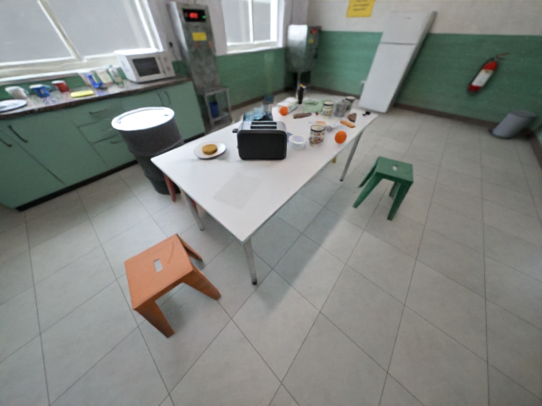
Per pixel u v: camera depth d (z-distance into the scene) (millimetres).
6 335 1006
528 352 953
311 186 1922
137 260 883
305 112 1520
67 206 1714
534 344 976
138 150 1454
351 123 1353
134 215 1633
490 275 1243
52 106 1471
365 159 2302
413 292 1165
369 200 1770
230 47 3056
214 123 3131
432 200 1769
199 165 955
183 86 2176
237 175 892
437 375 891
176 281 816
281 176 886
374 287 1187
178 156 1019
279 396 841
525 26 2339
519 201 1759
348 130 1265
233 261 1318
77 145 1705
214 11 2539
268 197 779
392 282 1210
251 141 902
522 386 864
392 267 1284
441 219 1598
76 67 1891
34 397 839
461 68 2872
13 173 1489
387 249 1387
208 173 904
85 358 937
